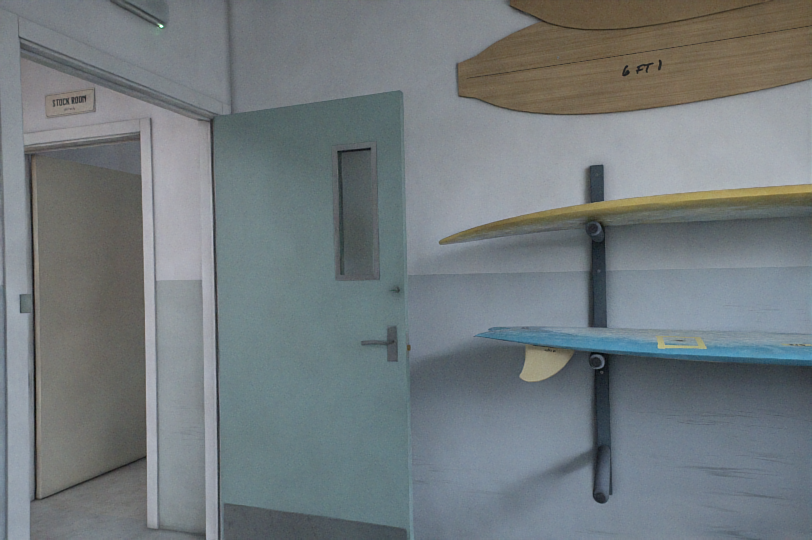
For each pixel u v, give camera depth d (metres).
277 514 2.634
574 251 2.332
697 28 2.170
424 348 2.550
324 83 2.713
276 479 2.637
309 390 2.574
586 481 2.321
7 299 1.813
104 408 3.925
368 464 2.472
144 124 3.057
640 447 2.253
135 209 4.206
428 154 2.540
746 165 2.128
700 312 2.179
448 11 2.506
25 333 1.863
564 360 1.913
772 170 2.101
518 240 2.408
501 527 2.438
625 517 2.273
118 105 3.133
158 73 2.440
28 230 3.508
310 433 2.573
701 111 2.176
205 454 2.848
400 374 2.417
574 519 2.338
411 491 2.433
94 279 3.870
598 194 2.271
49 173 3.593
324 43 2.711
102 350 3.917
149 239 3.051
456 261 2.499
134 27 2.330
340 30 2.683
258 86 2.835
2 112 1.816
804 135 2.069
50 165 3.601
